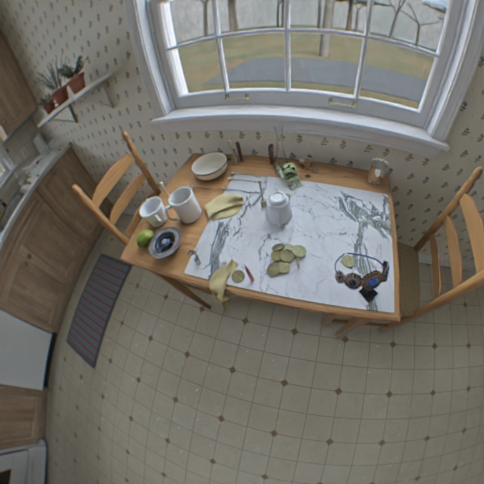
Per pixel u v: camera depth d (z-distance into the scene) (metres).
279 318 1.179
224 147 0.885
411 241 1.237
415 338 1.108
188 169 0.793
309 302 0.508
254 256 0.571
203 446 0.719
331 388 0.963
